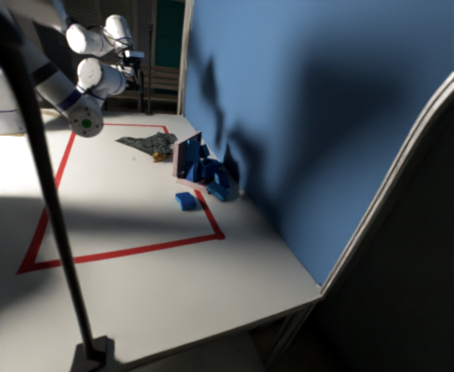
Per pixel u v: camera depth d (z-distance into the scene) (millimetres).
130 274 705
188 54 1940
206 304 665
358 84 614
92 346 486
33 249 714
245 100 1158
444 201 861
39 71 618
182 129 1876
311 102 772
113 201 980
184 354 1023
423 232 930
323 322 1439
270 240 937
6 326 551
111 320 581
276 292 737
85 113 698
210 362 1013
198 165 1185
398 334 1052
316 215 781
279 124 928
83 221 854
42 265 674
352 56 623
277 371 1226
